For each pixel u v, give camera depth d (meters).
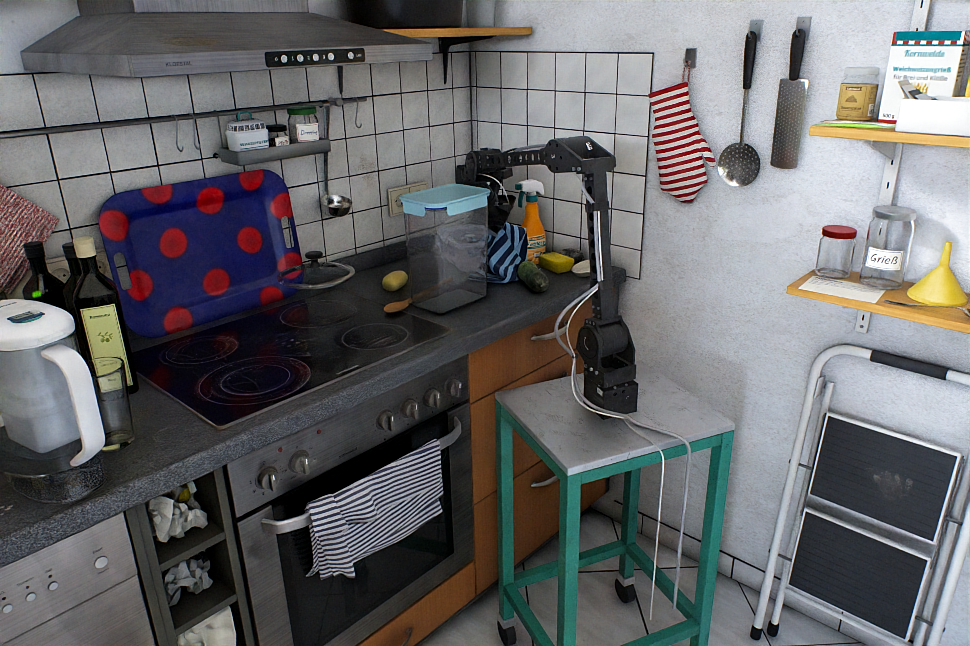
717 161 1.773
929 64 1.349
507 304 1.797
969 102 1.228
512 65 2.108
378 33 1.448
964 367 1.532
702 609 1.660
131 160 1.558
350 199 2.009
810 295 1.505
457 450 1.705
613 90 1.906
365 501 1.417
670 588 1.788
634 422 1.488
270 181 1.796
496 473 1.847
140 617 1.194
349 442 1.444
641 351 2.095
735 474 1.997
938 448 1.558
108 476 1.128
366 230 2.076
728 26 1.662
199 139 1.657
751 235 1.768
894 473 1.618
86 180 1.502
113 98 1.503
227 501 1.270
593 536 2.287
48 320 0.994
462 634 1.926
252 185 1.765
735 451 1.976
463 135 2.271
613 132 1.943
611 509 2.360
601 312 1.494
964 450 1.579
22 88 1.381
